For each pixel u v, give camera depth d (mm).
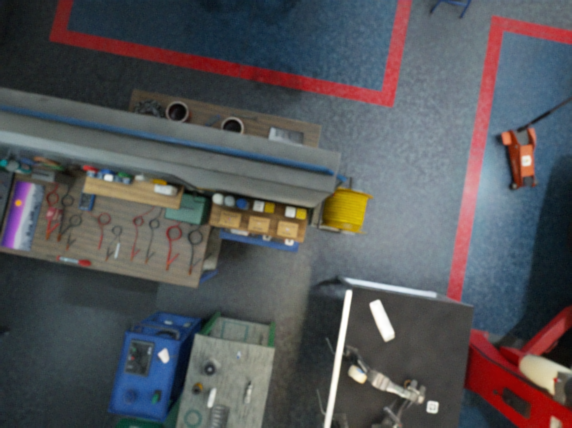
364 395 2833
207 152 1400
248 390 2729
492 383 2948
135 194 2184
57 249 2770
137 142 1396
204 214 2717
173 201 2187
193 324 3535
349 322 2865
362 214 2328
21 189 2789
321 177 1405
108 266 2771
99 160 1842
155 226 2798
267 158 1369
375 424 2621
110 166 1911
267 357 2777
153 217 2802
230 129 2868
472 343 3367
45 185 2798
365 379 2840
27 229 2771
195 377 2755
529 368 2588
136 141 1396
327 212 2326
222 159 1400
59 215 2745
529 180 3700
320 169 1373
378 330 2867
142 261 2779
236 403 2750
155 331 3175
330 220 2307
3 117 1389
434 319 2883
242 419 2744
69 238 2774
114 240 2784
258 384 2763
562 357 3693
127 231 2791
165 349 2809
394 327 2871
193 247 2796
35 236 2772
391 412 2673
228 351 2773
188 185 2189
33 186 2792
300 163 1371
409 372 2852
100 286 3635
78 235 2780
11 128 1387
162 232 2797
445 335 2877
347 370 2841
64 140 1389
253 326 3455
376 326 2868
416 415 2833
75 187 2802
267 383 2765
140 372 2782
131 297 3635
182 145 1399
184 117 2864
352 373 2748
